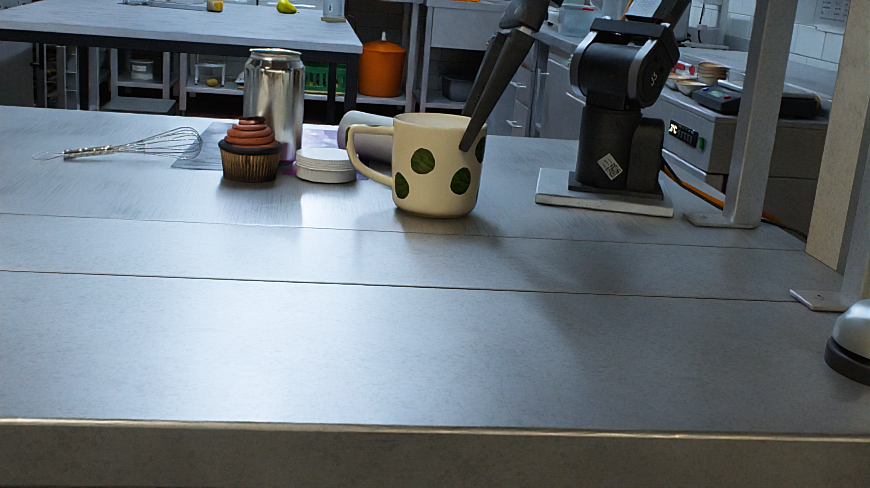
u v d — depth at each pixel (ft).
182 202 3.157
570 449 1.845
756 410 1.987
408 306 2.403
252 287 2.443
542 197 3.522
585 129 3.618
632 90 3.483
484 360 2.120
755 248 3.186
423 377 2.010
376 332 2.224
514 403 1.927
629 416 1.913
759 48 3.289
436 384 1.982
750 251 3.146
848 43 3.002
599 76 3.550
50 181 3.276
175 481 1.770
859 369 2.166
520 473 1.847
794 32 11.889
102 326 2.129
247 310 2.290
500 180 3.852
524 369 2.091
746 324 2.477
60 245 2.638
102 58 23.721
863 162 2.894
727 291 2.725
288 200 3.290
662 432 1.865
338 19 15.137
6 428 1.708
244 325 2.200
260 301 2.354
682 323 2.446
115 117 4.465
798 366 2.234
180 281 2.443
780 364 2.237
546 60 14.880
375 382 1.968
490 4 22.182
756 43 3.312
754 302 2.651
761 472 1.907
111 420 1.732
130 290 2.354
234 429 1.758
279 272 2.570
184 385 1.885
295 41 11.760
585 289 2.641
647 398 2.000
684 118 8.269
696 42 14.535
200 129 4.355
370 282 2.553
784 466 1.909
